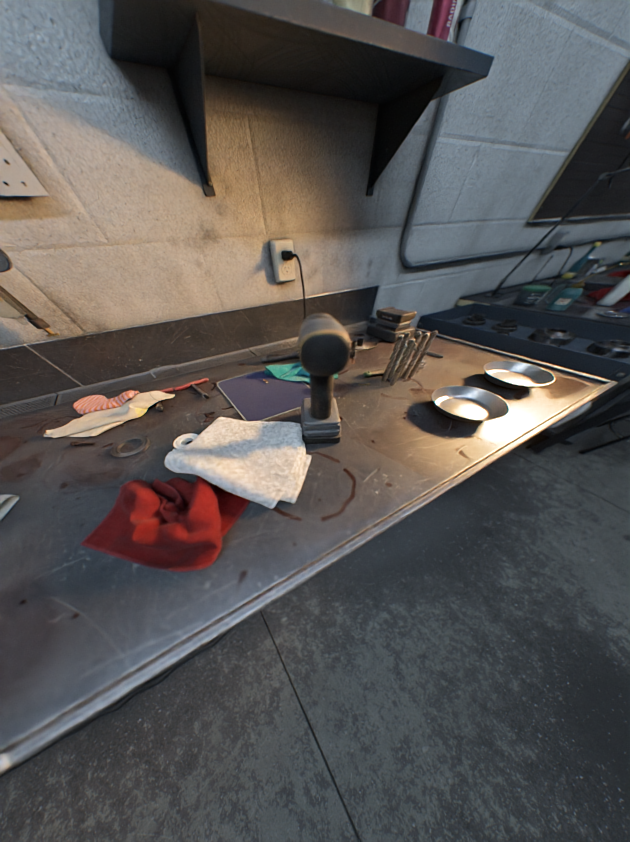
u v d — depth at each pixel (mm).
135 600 249
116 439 452
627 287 919
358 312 922
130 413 484
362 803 551
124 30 286
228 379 612
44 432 480
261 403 519
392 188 638
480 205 817
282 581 253
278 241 592
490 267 1125
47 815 557
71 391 637
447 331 920
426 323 973
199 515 266
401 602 841
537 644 742
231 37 305
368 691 683
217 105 402
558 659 715
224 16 275
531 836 513
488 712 644
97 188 411
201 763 603
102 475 384
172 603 245
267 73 378
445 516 1079
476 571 905
